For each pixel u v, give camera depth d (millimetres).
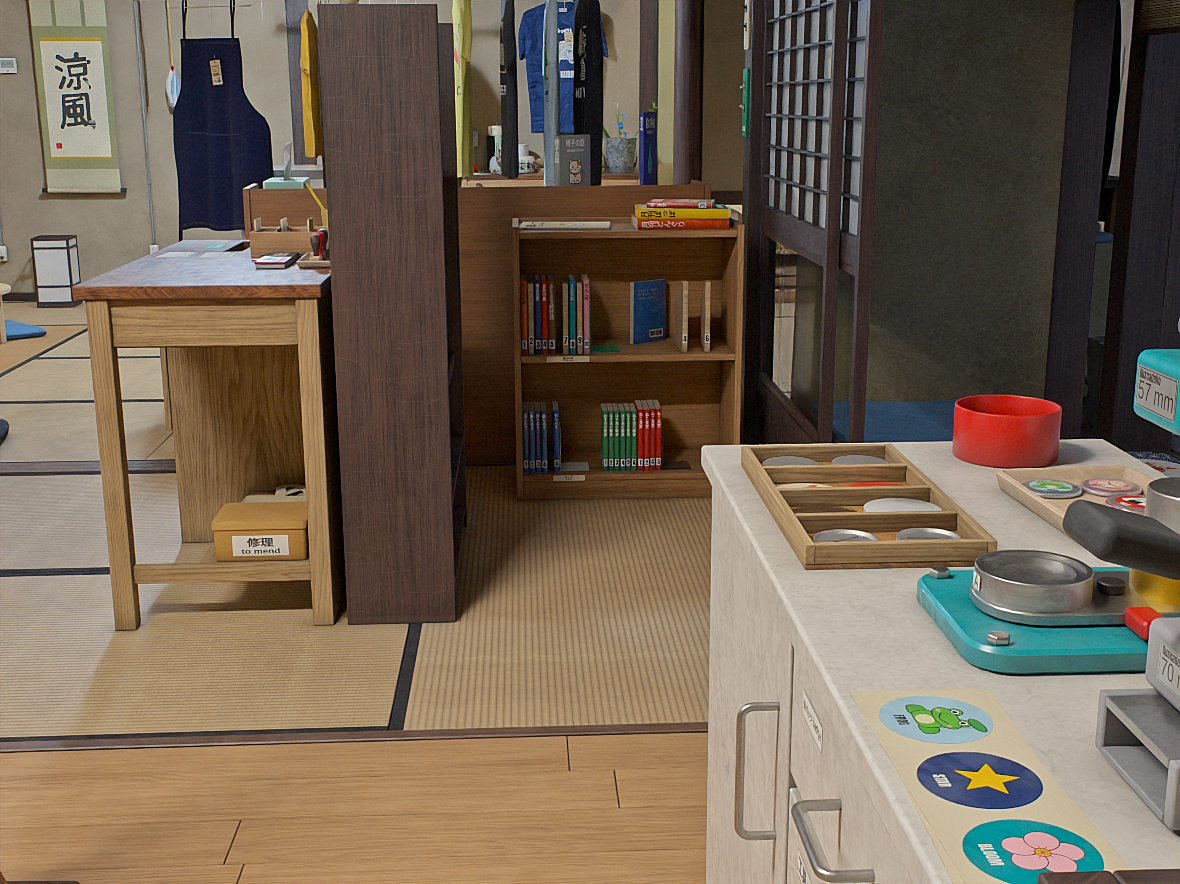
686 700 2682
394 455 2986
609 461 4042
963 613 1005
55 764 2435
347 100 2806
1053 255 4351
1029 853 717
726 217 3898
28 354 6365
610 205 4267
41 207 7964
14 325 6883
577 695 2706
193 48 5101
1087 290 4378
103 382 2914
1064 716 880
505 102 5273
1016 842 728
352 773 2396
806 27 3578
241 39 7807
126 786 2355
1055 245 4344
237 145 5108
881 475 1398
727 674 1481
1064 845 725
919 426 4030
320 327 2939
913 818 756
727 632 1476
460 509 3730
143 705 2671
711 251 4163
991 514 1306
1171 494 992
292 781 2369
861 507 1312
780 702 1174
